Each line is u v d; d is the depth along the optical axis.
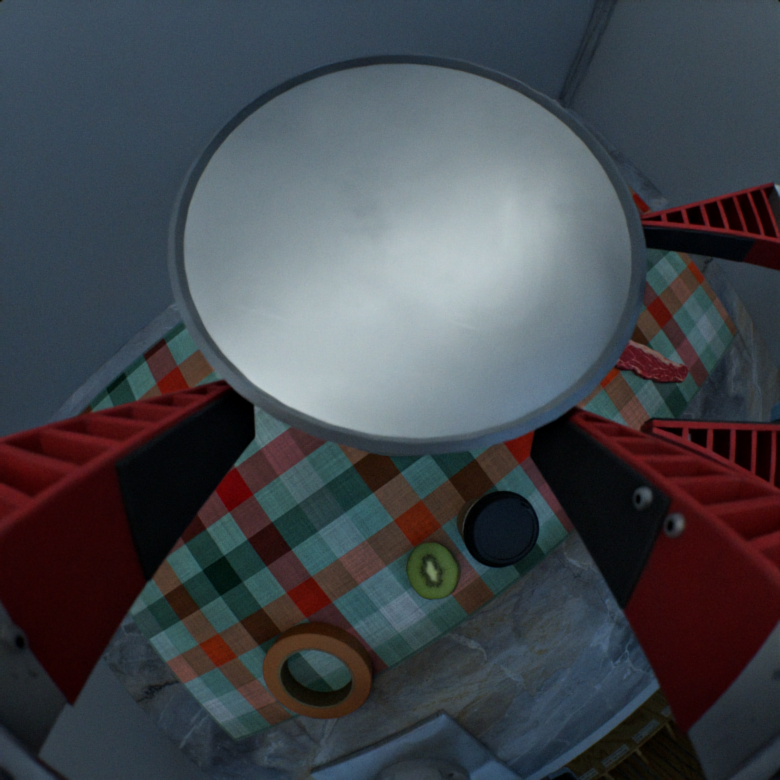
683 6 0.185
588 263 0.077
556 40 0.374
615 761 0.719
